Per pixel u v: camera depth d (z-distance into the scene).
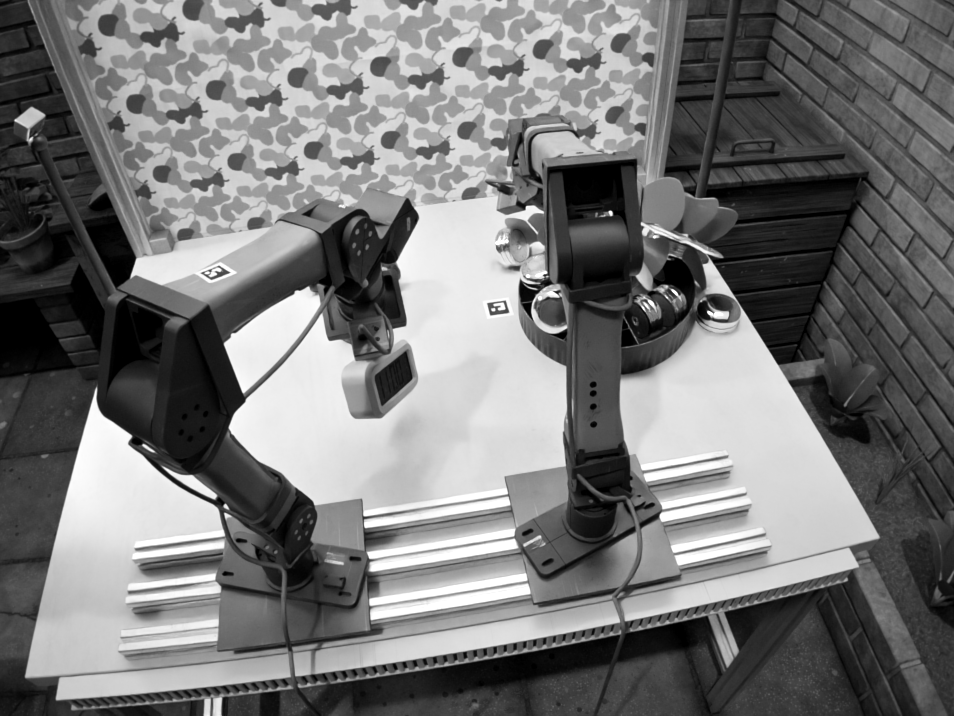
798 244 1.775
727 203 1.649
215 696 0.803
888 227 1.617
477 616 0.825
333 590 0.809
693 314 1.184
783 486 0.929
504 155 1.406
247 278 0.571
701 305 1.150
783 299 1.920
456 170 1.414
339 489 0.966
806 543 0.865
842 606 1.505
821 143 1.709
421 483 0.967
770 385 1.061
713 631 1.392
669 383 1.075
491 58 1.252
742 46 2.038
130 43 1.116
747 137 1.737
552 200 0.642
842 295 1.868
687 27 1.974
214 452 0.576
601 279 0.681
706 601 0.823
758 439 0.989
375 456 1.004
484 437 1.019
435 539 0.903
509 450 1.000
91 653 0.800
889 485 1.535
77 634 0.818
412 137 1.344
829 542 0.863
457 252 1.338
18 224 1.995
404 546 0.898
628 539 0.849
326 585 0.807
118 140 1.238
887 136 1.571
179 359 0.501
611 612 0.822
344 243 0.666
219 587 0.832
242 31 1.140
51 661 0.791
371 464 0.994
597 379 0.719
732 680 1.309
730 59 1.009
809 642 1.562
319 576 0.822
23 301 2.348
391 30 1.185
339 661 0.794
